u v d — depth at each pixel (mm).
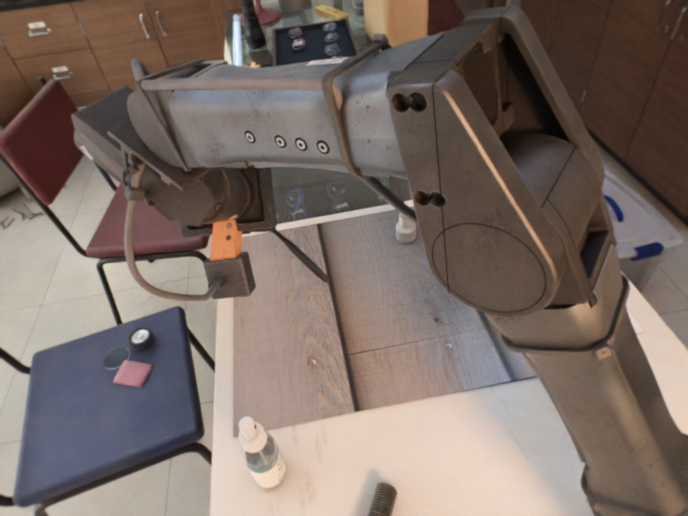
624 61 2033
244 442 429
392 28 1148
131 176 400
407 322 619
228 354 614
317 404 550
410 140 198
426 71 188
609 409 262
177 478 1414
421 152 199
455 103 177
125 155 382
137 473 1436
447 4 4011
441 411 532
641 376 270
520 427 511
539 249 197
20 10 2366
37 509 1014
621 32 2021
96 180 2606
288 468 504
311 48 1287
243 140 287
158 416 1073
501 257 211
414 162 204
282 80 230
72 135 1530
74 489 1024
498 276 220
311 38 1338
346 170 265
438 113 182
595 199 239
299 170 1264
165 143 351
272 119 261
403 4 1117
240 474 504
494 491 469
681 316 1643
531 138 239
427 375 562
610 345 236
